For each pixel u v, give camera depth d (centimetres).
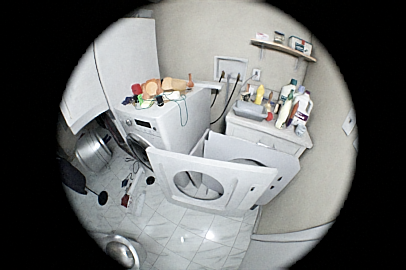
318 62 35.1
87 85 39.4
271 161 60.1
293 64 60.8
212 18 58.7
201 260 60.2
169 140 66.8
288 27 37.6
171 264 53.6
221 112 133.5
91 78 40.9
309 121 55.2
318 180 33.1
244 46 71.3
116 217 79.6
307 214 29.8
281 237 36.9
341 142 22.0
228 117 63.7
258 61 76.2
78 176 54.5
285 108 47.4
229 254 64.4
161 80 94.6
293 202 47.6
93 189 96.5
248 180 58.6
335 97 25.7
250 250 59.6
